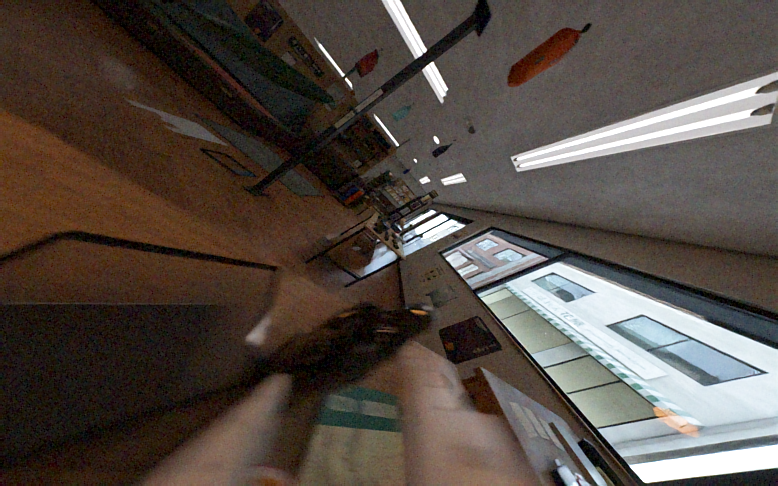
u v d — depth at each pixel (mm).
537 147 1356
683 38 594
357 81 3454
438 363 66
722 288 808
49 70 853
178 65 1888
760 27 496
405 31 1541
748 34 514
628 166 987
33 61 826
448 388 51
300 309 170
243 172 1511
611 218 1315
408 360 68
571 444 427
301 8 2939
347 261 1372
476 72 1291
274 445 95
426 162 3856
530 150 1429
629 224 1239
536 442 299
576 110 983
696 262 942
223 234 165
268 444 94
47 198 97
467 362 1112
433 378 56
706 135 702
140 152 907
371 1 1583
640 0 603
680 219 981
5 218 83
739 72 564
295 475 93
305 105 2762
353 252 1329
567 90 948
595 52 770
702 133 717
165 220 135
